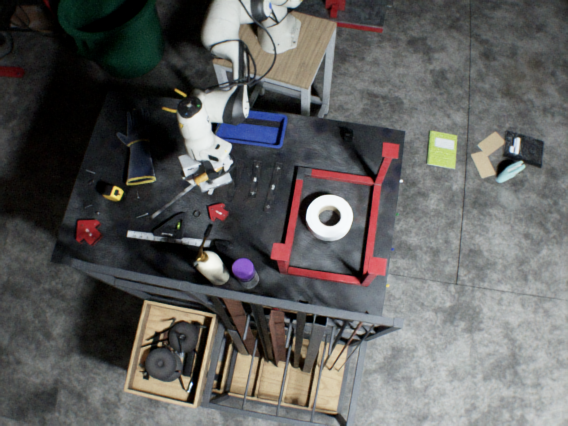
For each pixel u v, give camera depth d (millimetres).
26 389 2410
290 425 2337
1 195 2775
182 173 1461
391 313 2498
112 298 2562
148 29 2665
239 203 1755
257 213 1741
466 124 2827
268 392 2338
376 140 1818
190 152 1365
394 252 2599
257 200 1757
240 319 1624
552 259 2555
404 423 2320
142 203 1766
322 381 2348
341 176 1749
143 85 2977
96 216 1756
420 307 2503
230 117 1332
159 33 2836
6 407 2377
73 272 2613
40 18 3000
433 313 2490
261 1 1437
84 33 2459
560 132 2799
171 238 1709
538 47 3002
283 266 1538
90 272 1366
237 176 1785
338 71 2963
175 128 1859
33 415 2365
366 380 2396
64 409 2376
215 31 1355
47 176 2803
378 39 3034
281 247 1403
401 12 3103
